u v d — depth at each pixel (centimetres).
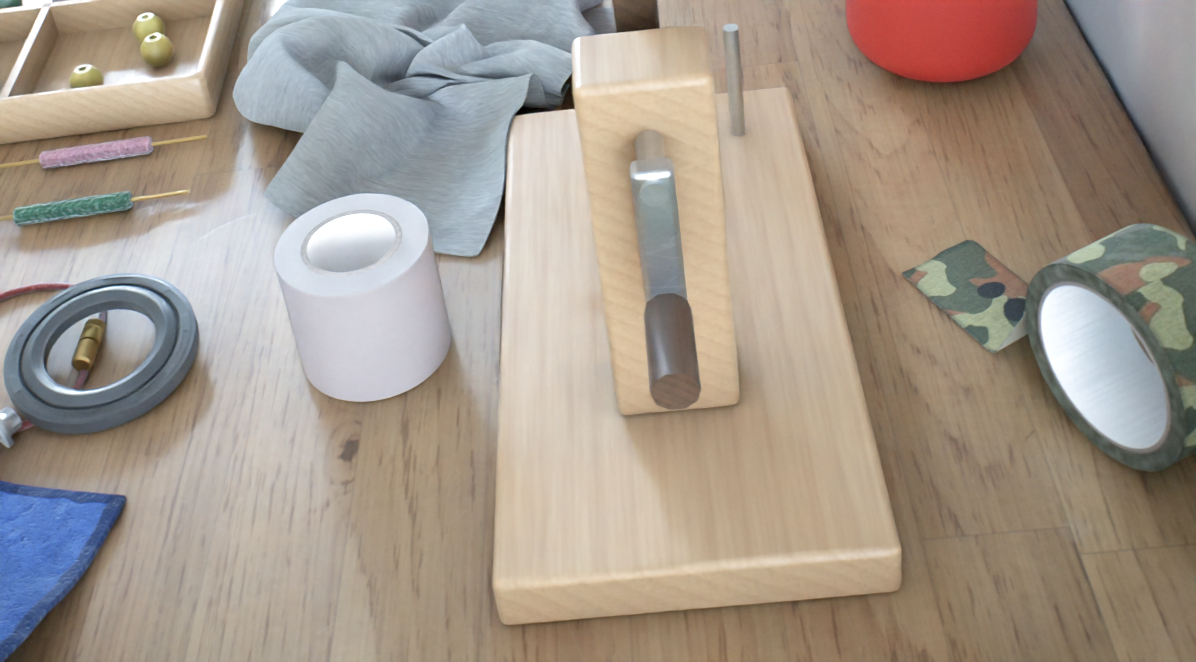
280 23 73.0
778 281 54.9
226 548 50.1
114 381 57.5
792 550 45.1
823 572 45.1
